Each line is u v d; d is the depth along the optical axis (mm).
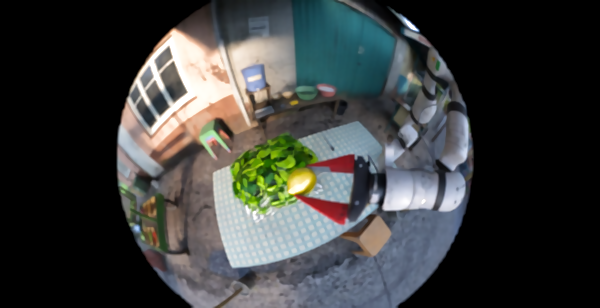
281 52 996
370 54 1228
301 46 1023
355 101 2289
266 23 554
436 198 56
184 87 750
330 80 1699
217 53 650
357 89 2056
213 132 1201
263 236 415
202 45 435
